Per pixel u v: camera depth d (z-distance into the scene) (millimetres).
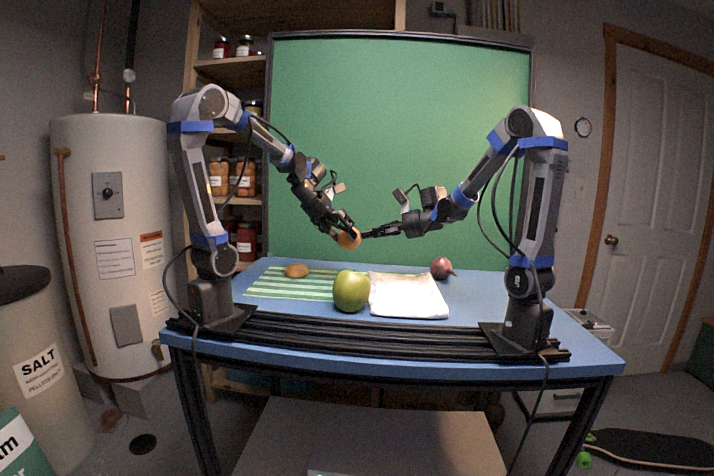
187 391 562
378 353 507
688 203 1308
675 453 849
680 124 1224
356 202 1039
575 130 1300
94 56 1193
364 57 933
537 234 467
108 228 1029
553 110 1298
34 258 1017
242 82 1278
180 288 1671
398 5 921
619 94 1236
